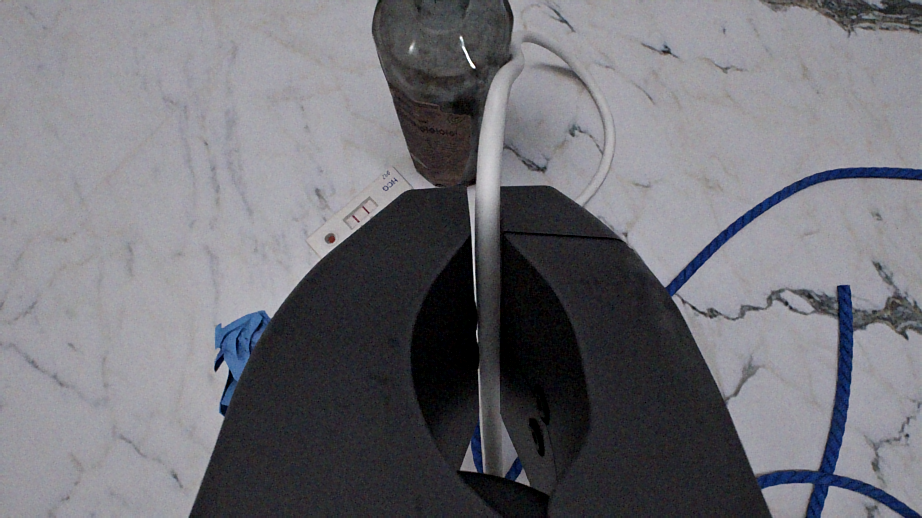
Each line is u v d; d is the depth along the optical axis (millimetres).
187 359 282
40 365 283
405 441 58
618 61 312
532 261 84
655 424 58
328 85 312
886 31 312
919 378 272
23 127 311
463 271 95
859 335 277
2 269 294
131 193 301
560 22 318
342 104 310
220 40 320
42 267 294
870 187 293
